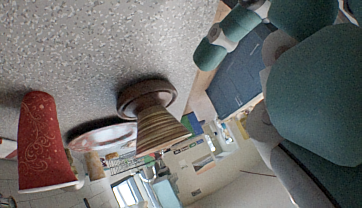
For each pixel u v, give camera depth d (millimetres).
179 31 131
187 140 4348
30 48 58
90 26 81
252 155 4720
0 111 65
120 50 121
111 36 101
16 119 98
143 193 1960
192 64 205
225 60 2098
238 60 1718
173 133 169
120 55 127
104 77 145
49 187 60
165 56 162
